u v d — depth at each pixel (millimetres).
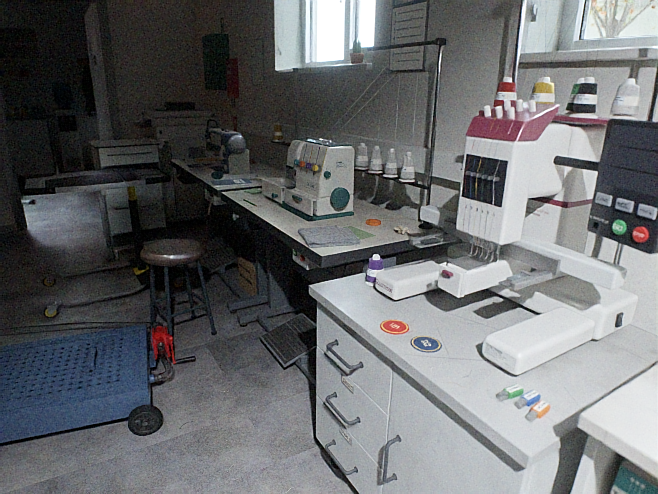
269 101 3053
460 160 1587
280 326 2273
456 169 1610
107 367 1776
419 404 984
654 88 942
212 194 2482
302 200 1832
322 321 1342
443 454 937
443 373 923
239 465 1544
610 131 827
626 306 1042
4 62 6370
